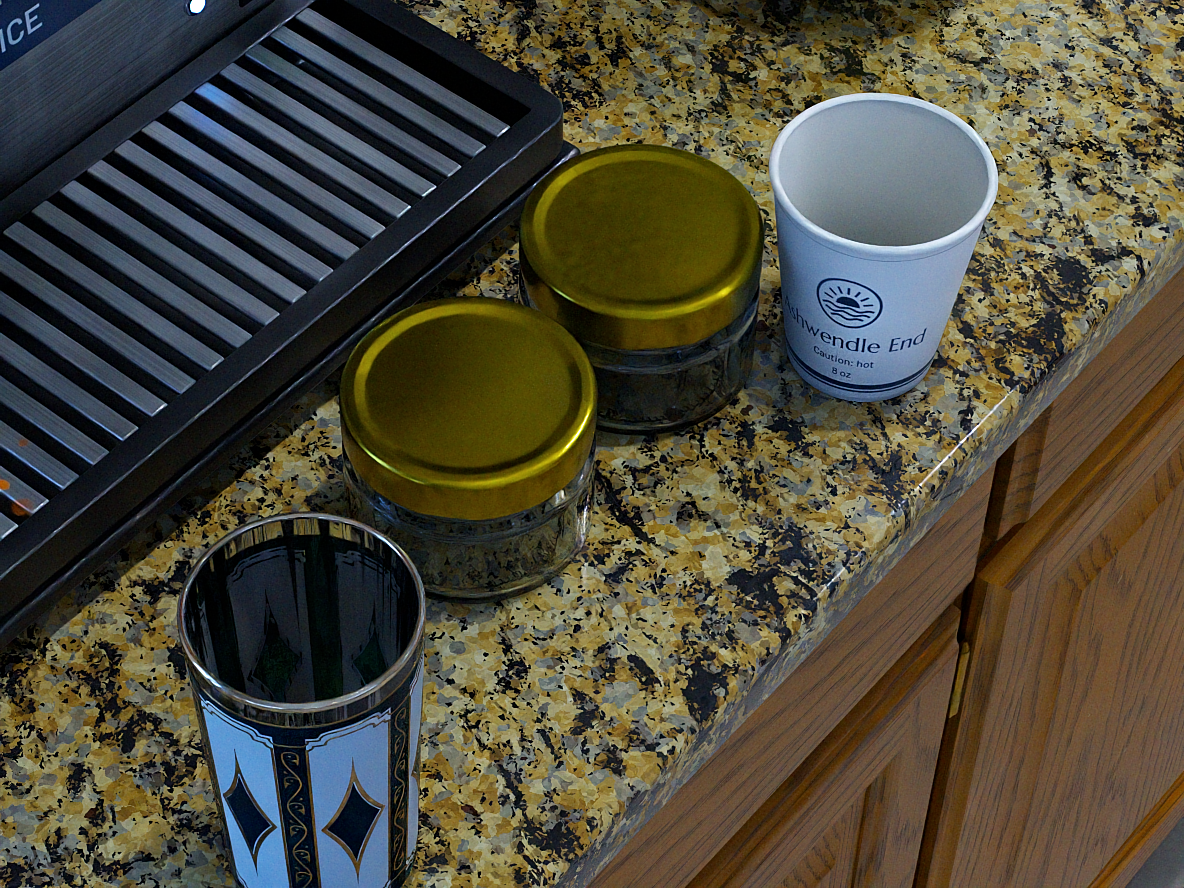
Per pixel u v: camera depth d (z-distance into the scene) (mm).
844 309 1028
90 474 977
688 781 1062
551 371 990
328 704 814
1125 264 1122
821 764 1210
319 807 855
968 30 1208
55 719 973
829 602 1020
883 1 1218
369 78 1108
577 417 975
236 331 1022
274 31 1125
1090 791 1625
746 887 1187
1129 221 1137
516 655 994
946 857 1448
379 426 972
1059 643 1411
